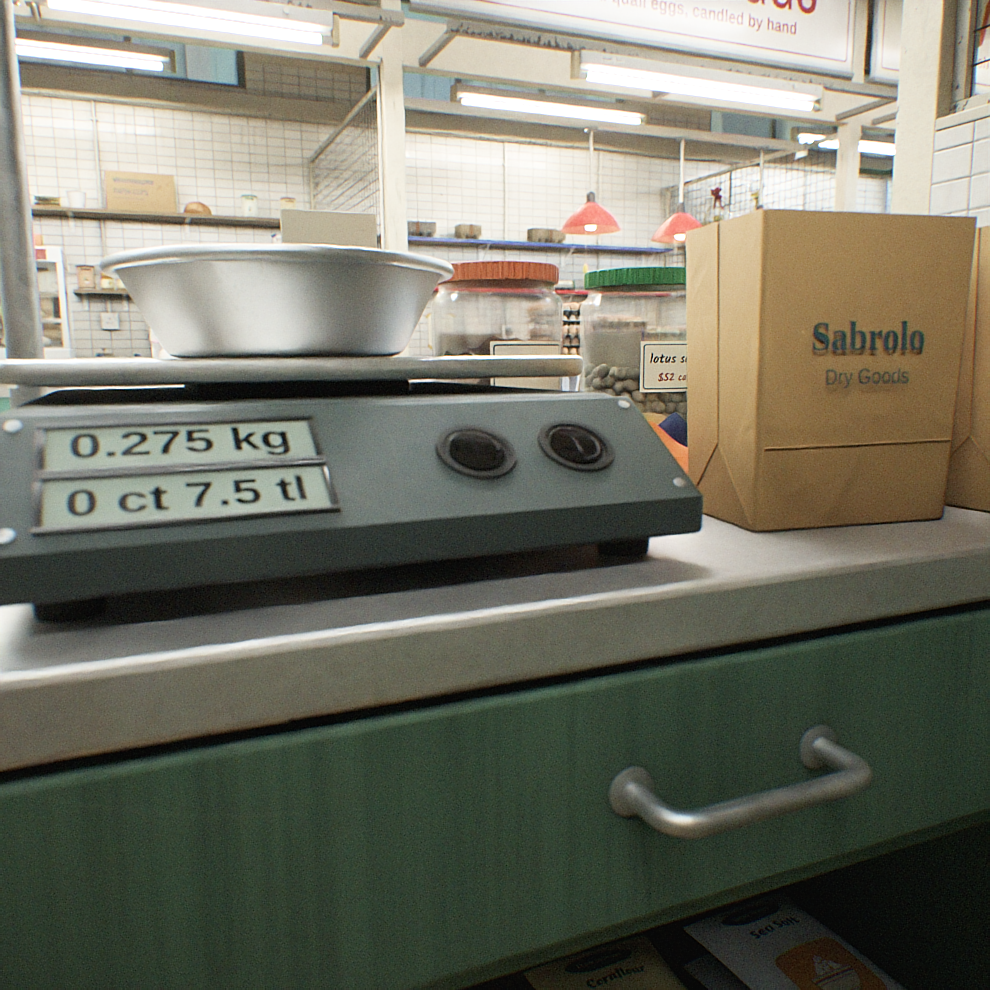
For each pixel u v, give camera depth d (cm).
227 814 28.6
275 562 31.6
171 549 30.1
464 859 32.6
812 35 421.5
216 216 466.6
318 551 32.2
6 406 312.3
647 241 598.5
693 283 49.3
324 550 32.3
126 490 31.3
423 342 544.3
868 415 45.5
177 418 35.0
